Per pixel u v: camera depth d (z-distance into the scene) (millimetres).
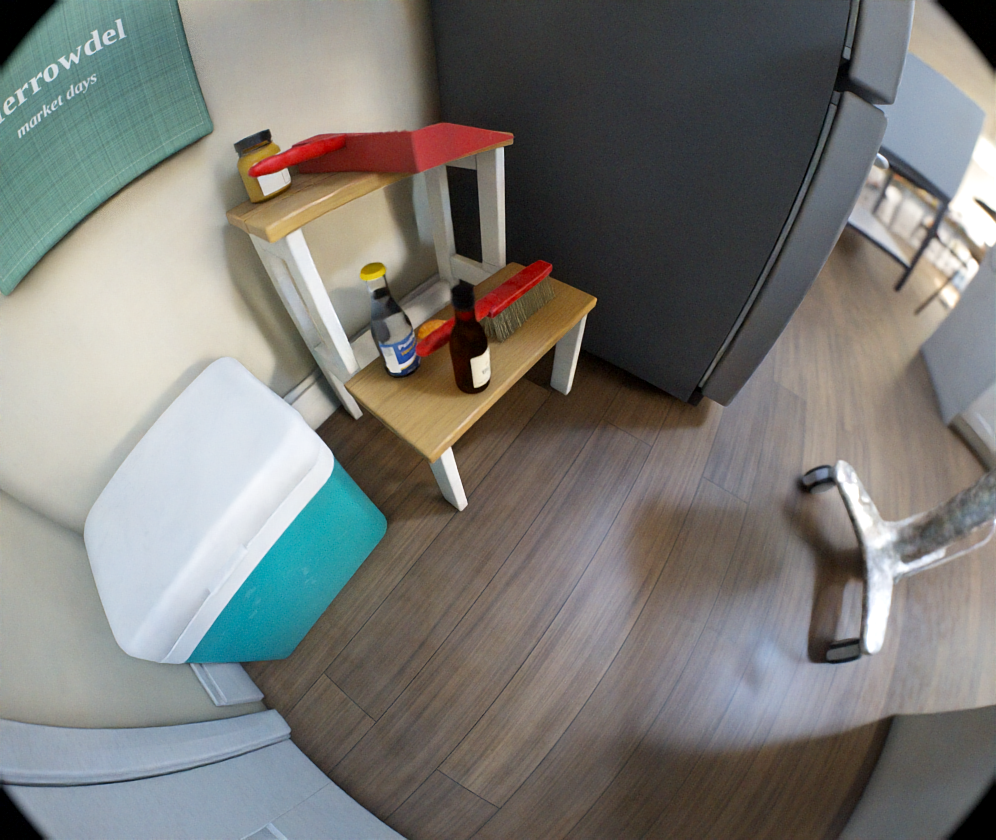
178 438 321
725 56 209
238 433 322
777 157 273
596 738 398
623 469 658
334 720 413
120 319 284
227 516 274
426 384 464
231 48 186
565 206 545
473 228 709
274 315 521
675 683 435
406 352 432
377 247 634
